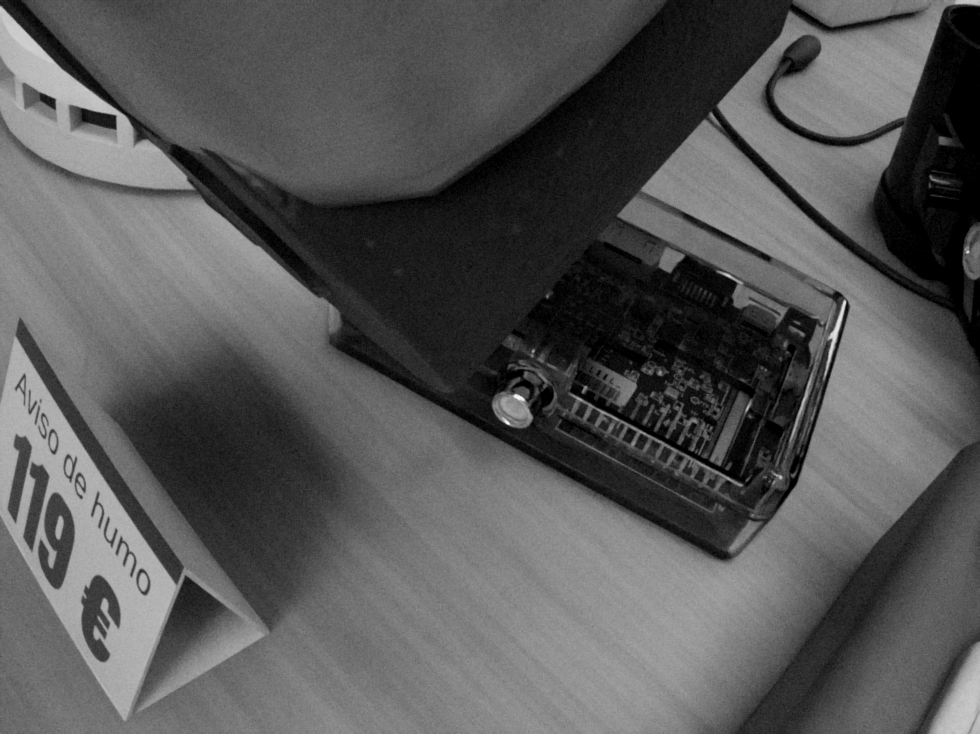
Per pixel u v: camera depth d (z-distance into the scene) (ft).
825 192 0.922
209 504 0.508
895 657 0.348
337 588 0.490
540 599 0.514
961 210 0.757
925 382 0.736
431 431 0.583
